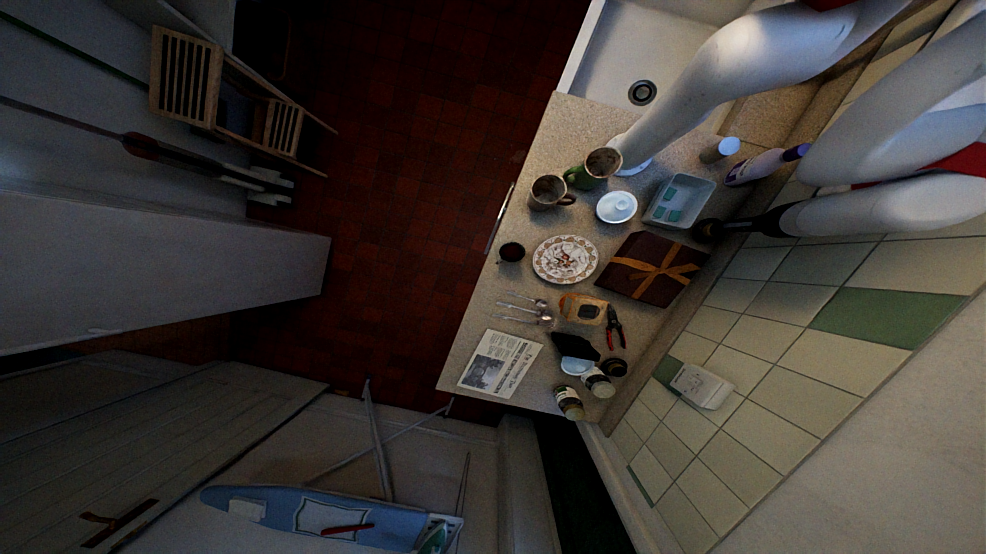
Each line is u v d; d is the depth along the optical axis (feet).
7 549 2.350
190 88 2.830
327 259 5.014
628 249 1.832
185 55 2.740
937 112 0.667
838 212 0.874
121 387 4.818
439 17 3.855
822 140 0.788
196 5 2.870
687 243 1.972
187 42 2.706
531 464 4.606
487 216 4.701
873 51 1.446
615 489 1.946
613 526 2.665
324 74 4.105
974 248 0.892
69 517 2.672
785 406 1.212
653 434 1.858
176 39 2.696
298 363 5.746
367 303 5.272
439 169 4.483
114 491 2.977
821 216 0.934
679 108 1.119
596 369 2.187
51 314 1.967
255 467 3.946
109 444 3.413
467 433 5.727
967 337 0.851
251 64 3.826
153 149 2.775
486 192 4.578
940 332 0.903
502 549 3.479
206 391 4.732
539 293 2.120
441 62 4.021
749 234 1.758
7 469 2.906
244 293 3.471
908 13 1.205
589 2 3.762
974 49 0.519
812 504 1.028
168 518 3.105
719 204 1.883
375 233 4.841
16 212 1.666
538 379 2.370
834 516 0.965
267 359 5.734
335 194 4.648
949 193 0.683
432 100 4.177
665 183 1.760
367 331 5.465
